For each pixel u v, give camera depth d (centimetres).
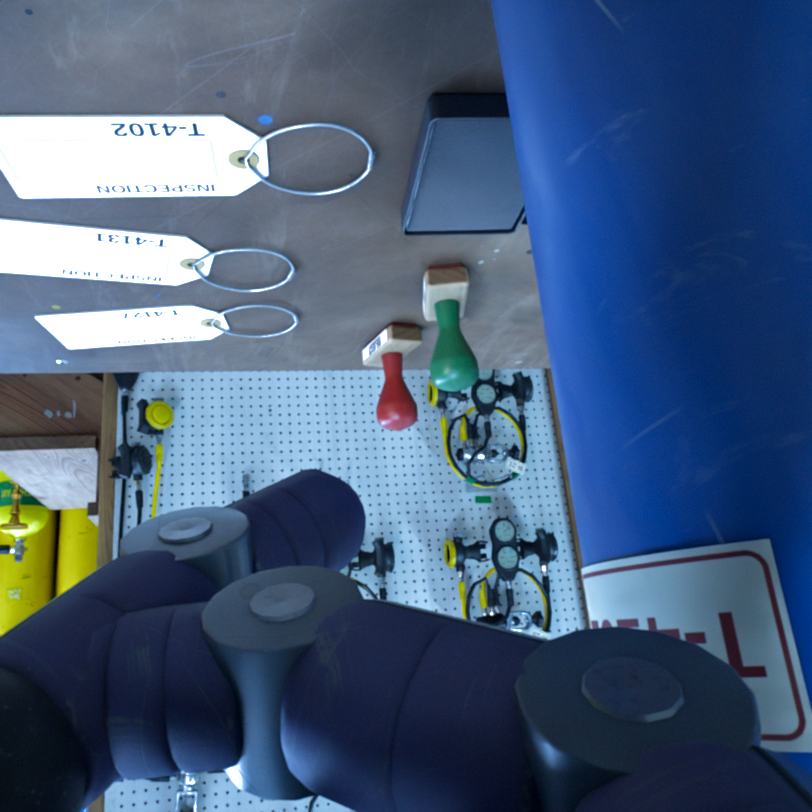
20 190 34.1
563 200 15.8
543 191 16.6
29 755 7.3
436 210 36.8
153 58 27.3
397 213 39.0
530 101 17.2
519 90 17.8
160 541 11.0
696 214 13.4
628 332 13.9
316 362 59.4
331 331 53.6
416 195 35.4
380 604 8.8
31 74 27.5
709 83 14.0
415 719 7.2
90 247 39.4
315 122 31.2
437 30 27.1
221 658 8.3
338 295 47.9
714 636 11.8
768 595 11.4
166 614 9.0
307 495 12.6
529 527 205.6
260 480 194.8
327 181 35.7
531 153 17.2
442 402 203.5
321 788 7.8
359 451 202.9
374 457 203.2
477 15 26.6
